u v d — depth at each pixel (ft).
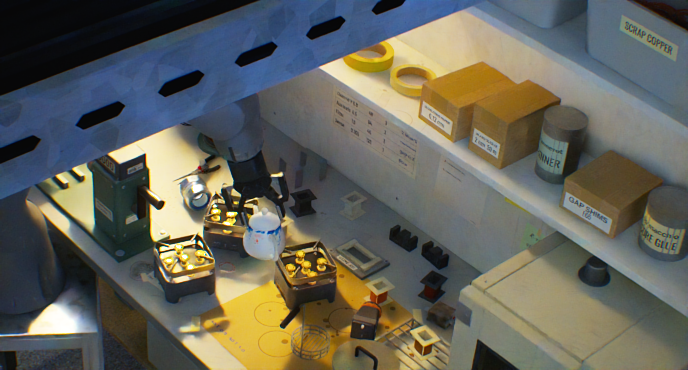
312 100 10.627
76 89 2.007
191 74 2.237
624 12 6.830
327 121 10.578
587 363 7.367
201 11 2.451
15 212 9.134
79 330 9.540
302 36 2.324
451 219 9.847
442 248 10.002
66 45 2.353
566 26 7.469
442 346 9.089
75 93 2.010
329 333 9.122
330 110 10.493
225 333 9.034
